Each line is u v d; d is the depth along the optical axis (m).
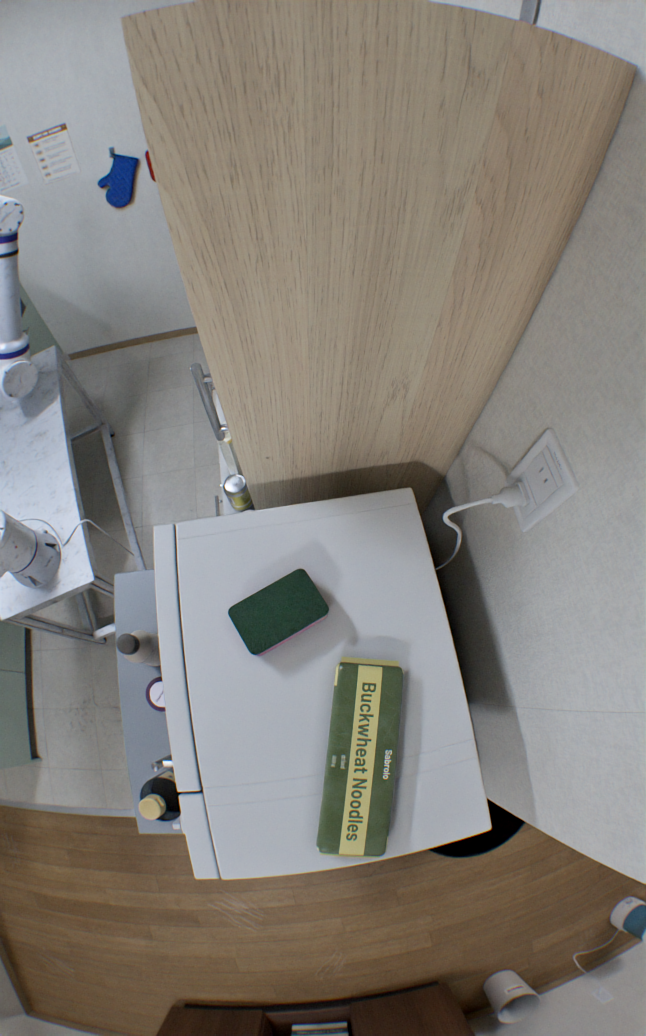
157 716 0.645
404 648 0.461
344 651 0.459
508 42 0.135
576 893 1.248
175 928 1.216
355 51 0.147
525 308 0.356
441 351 0.403
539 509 0.414
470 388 0.469
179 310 2.457
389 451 0.578
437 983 1.055
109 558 1.991
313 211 0.247
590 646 0.350
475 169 0.224
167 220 0.231
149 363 2.547
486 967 1.098
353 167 0.219
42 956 1.000
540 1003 0.854
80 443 2.285
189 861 1.387
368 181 0.230
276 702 0.434
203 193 0.219
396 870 1.388
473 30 0.131
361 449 0.561
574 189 0.235
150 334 2.580
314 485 0.636
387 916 1.280
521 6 0.176
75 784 1.503
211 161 0.200
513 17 0.197
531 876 1.327
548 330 0.349
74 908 1.197
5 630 1.569
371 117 0.188
